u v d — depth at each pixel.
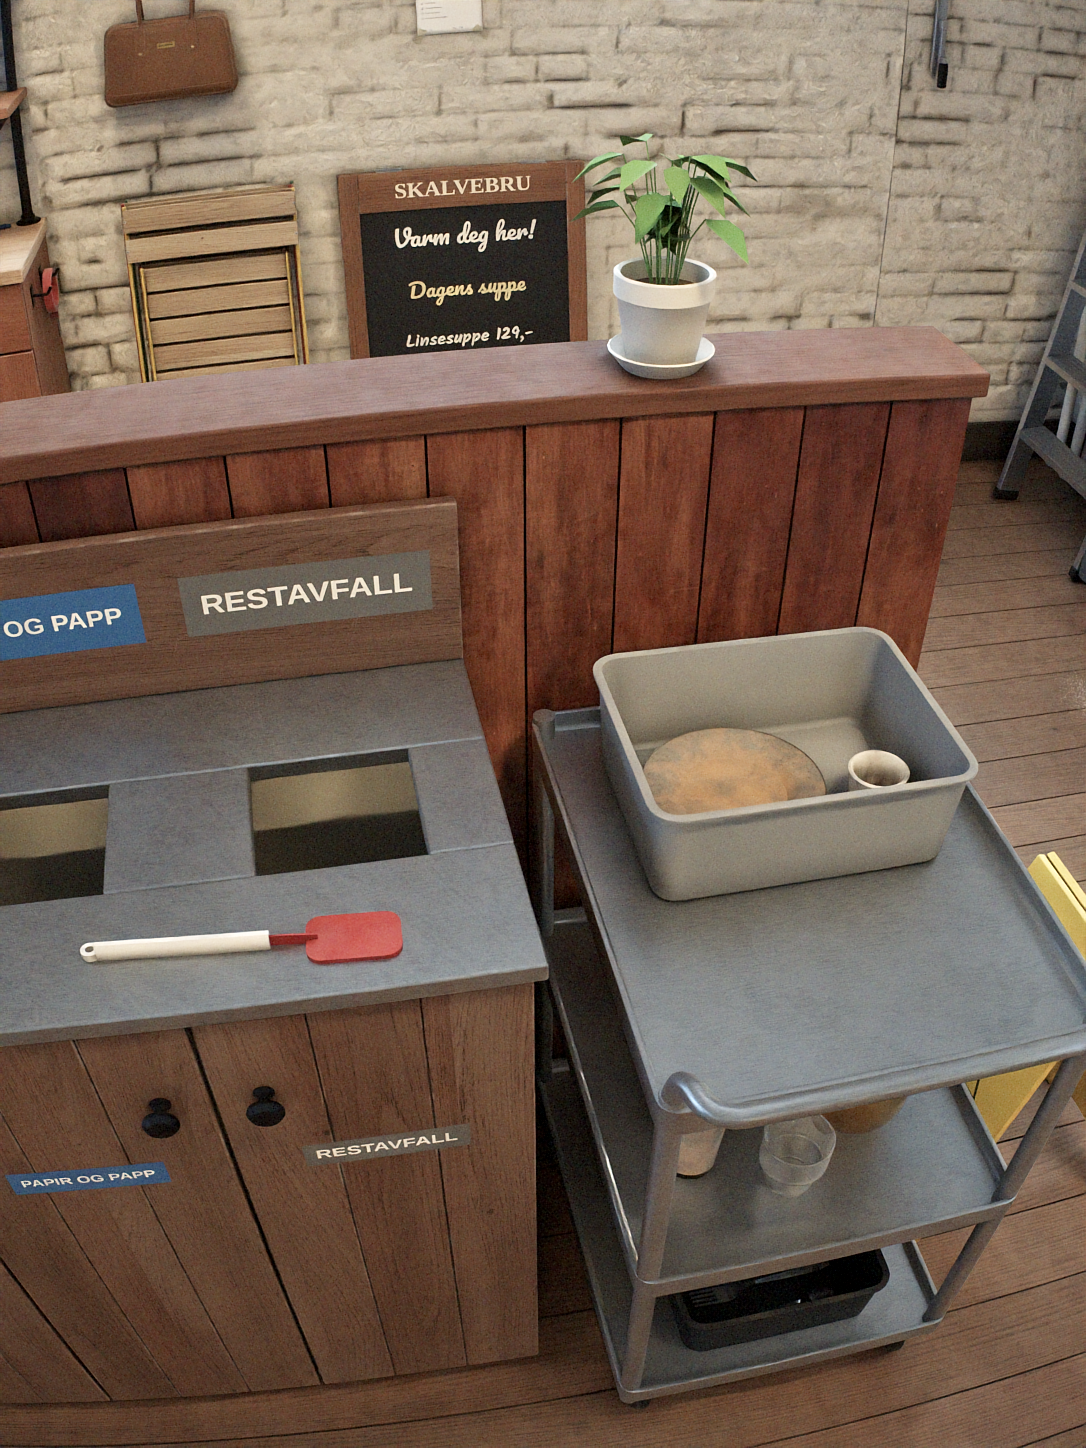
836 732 1.497
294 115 2.829
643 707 1.443
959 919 1.272
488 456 1.298
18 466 1.188
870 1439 1.595
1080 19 2.978
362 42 2.748
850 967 1.225
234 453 1.232
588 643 1.476
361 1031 1.111
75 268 2.946
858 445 1.376
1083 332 3.546
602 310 3.323
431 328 3.146
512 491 1.330
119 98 2.604
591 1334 1.742
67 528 1.248
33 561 1.236
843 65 2.990
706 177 1.249
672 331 1.267
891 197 3.257
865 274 3.393
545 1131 2.024
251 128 2.833
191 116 2.774
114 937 1.101
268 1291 1.397
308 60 2.750
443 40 2.781
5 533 1.235
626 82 2.940
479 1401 1.654
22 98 2.571
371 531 1.299
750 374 1.318
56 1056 1.059
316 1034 1.102
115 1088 1.101
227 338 3.057
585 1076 1.530
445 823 1.222
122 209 2.799
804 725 1.504
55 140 2.729
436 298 3.109
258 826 1.522
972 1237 1.436
